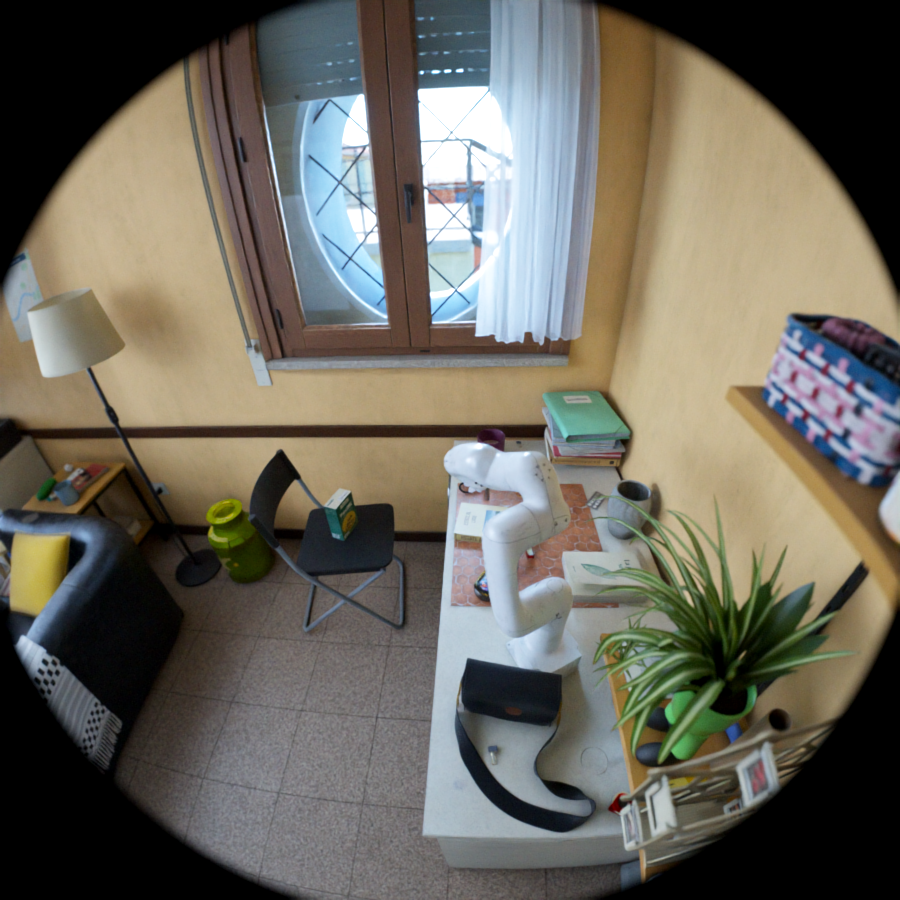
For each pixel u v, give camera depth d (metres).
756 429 0.415
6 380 1.808
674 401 1.113
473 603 1.112
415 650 1.777
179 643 1.802
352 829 1.228
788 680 0.622
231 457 2.020
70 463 2.036
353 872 1.113
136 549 1.605
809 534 0.609
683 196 0.997
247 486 2.131
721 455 0.883
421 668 1.709
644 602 1.084
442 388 1.729
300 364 1.644
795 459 0.355
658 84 1.042
